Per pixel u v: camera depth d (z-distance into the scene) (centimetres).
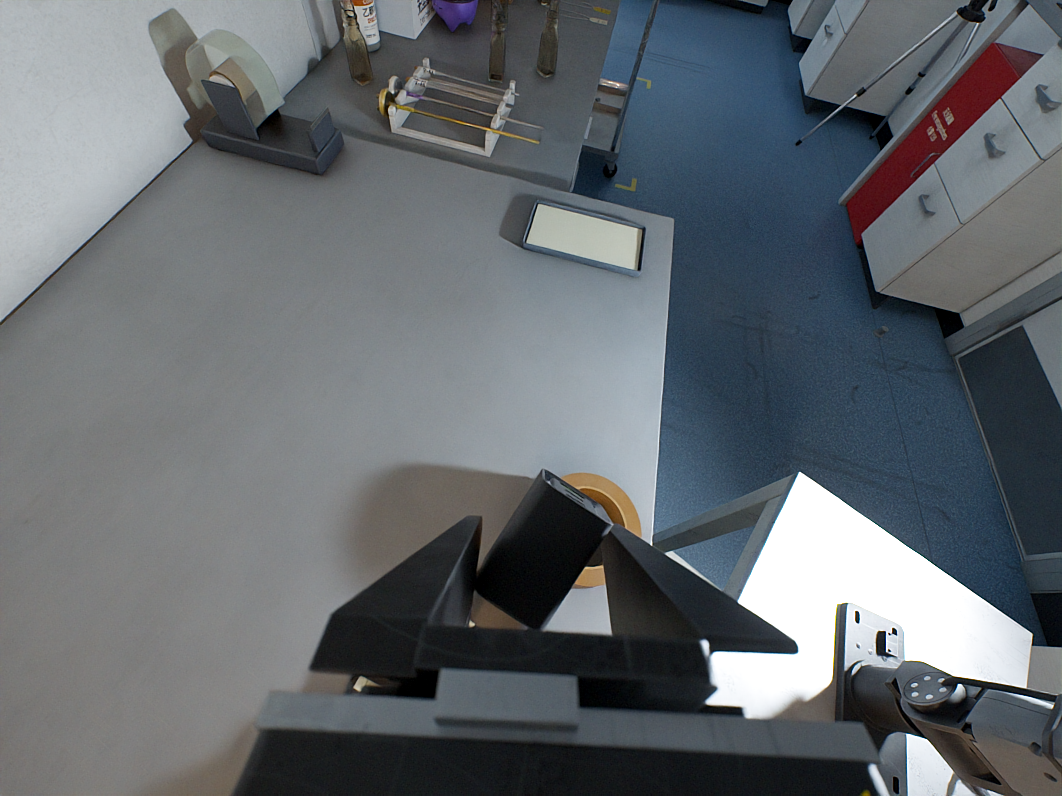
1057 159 128.9
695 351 167.1
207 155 63.0
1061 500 135.7
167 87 58.5
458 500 43.8
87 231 53.1
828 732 6.6
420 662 6.7
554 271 60.7
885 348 180.9
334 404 47.1
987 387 166.1
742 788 6.0
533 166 79.6
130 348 47.1
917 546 140.0
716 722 6.7
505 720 6.1
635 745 6.4
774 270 195.6
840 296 192.8
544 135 84.8
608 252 62.8
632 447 49.2
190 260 53.7
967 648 51.4
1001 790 33.2
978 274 166.5
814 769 6.2
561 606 40.3
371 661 7.1
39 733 31.8
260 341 49.6
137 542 38.4
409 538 41.5
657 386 53.6
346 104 81.4
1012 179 136.7
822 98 261.0
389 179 65.5
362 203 62.3
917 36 228.5
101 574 37.0
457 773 6.0
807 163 242.4
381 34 95.2
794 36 315.8
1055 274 152.8
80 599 36.0
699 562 128.6
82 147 50.4
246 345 49.1
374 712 6.5
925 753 45.7
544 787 5.9
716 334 172.7
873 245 191.4
